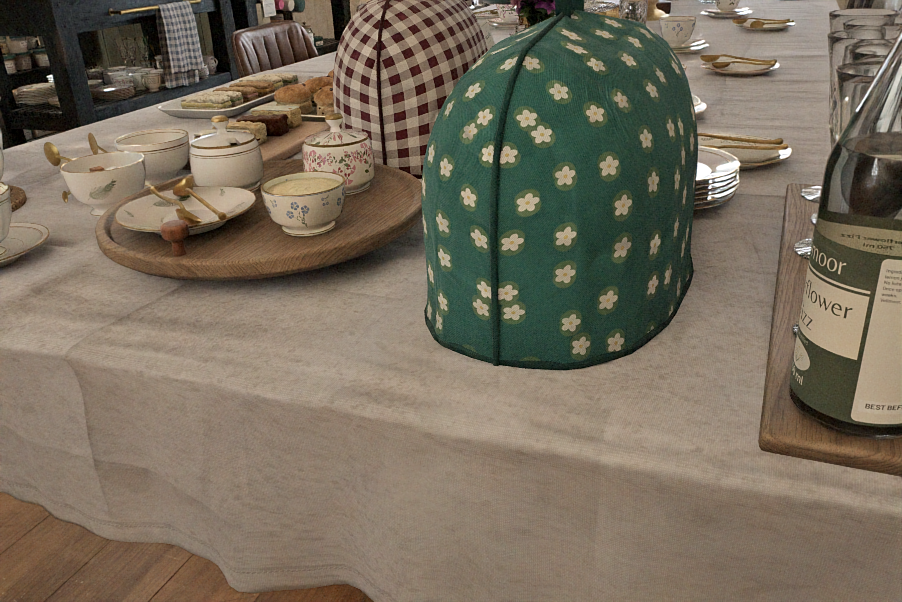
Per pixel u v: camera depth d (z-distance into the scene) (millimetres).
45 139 1351
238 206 790
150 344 635
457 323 595
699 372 558
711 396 528
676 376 554
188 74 3589
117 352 627
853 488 438
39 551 1503
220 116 858
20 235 863
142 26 3971
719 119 1258
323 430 569
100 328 665
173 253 707
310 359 599
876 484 439
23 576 1445
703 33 2216
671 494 473
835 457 452
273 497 619
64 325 674
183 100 1471
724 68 1622
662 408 517
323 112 1358
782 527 460
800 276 665
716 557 486
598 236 536
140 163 940
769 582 488
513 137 519
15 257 798
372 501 576
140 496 690
